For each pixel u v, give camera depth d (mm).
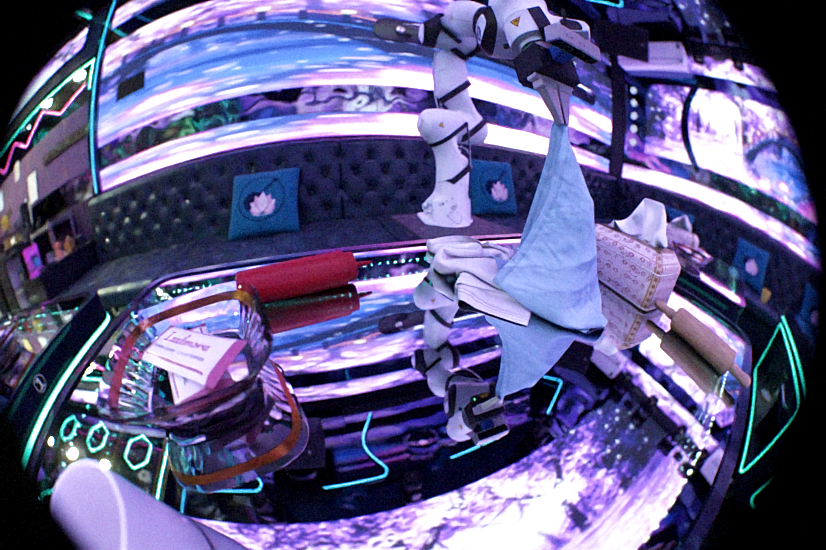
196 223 1301
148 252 1146
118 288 730
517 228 1422
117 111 776
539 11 177
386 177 1598
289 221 1295
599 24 994
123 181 1053
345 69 1318
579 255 266
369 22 1172
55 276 557
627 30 848
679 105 1144
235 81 1116
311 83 1303
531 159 1856
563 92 241
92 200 878
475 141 739
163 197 1152
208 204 1290
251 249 1085
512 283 329
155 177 1080
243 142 1340
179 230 1268
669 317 258
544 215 300
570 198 265
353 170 1534
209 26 803
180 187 1178
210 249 1143
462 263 392
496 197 1675
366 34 1218
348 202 1585
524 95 1716
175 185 1167
